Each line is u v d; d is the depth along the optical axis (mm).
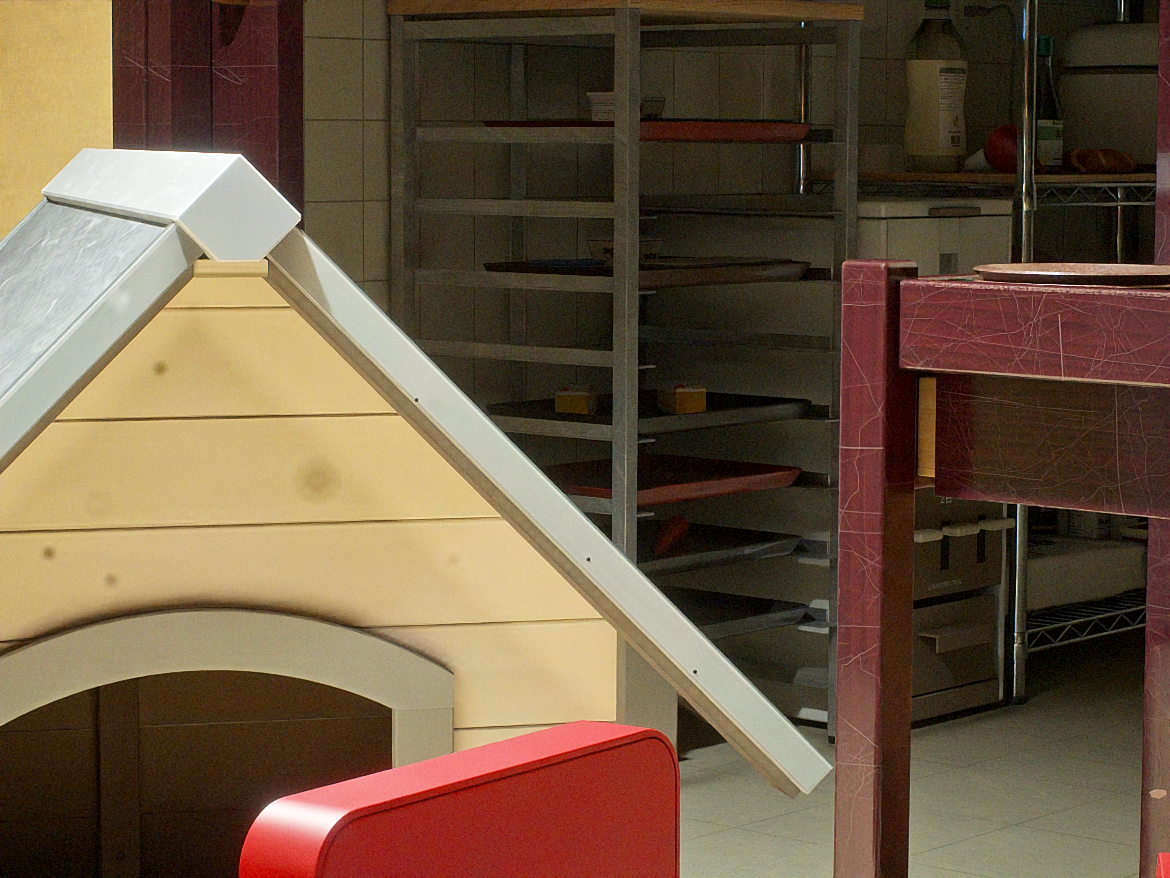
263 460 1847
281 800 466
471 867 484
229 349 1835
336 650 1859
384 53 3783
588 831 511
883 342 1629
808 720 4091
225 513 1844
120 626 1821
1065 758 3845
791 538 3877
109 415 1820
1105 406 1590
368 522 1869
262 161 2635
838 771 1668
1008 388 1630
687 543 3960
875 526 1640
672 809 532
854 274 1638
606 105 3650
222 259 1651
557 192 4041
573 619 1913
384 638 1878
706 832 3428
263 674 2262
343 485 1862
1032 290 1574
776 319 4014
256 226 1654
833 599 3912
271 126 2624
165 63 2632
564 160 4047
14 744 2217
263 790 2271
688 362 4119
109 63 2694
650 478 3924
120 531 1828
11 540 1811
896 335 1634
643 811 524
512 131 3676
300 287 1683
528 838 497
